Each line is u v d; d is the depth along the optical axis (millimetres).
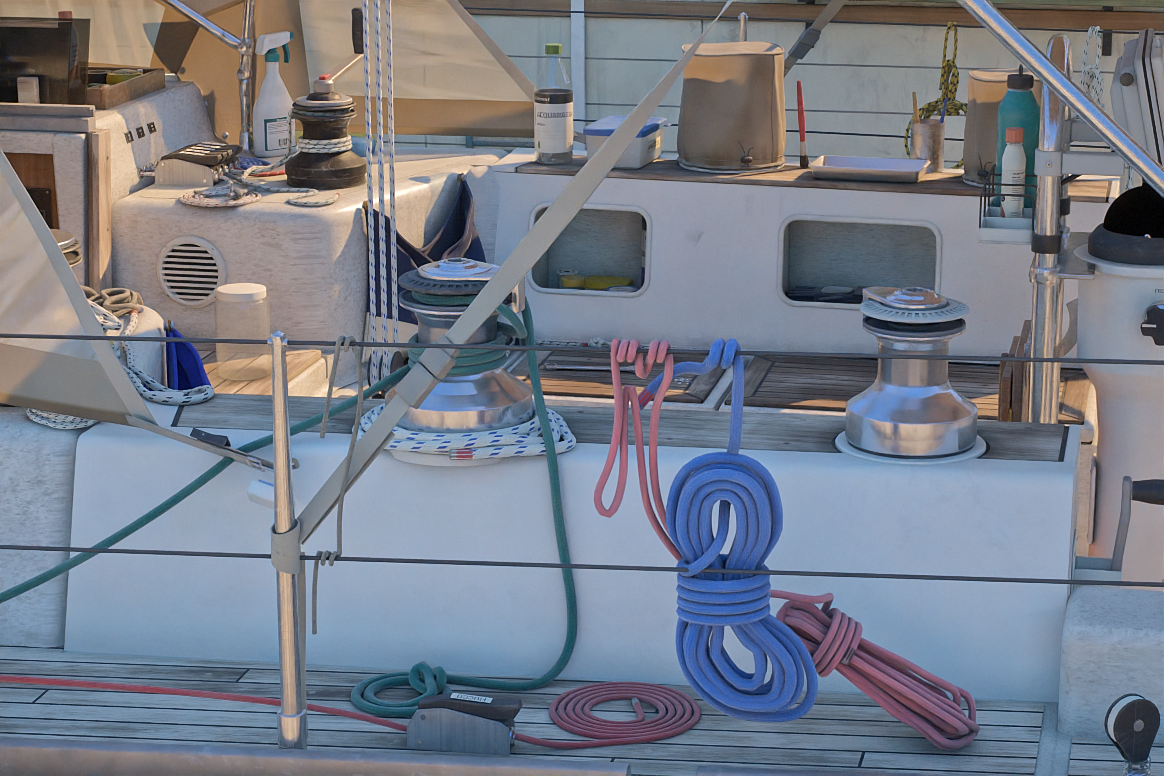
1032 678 3308
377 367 4656
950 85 5862
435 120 5752
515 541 3409
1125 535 3432
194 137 5673
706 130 5453
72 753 3069
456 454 3373
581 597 3394
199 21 5622
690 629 3016
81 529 3496
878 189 5311
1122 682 3166
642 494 3010
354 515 3441
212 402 3671
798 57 5939
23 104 5102
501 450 3386
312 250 5105
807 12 7018
